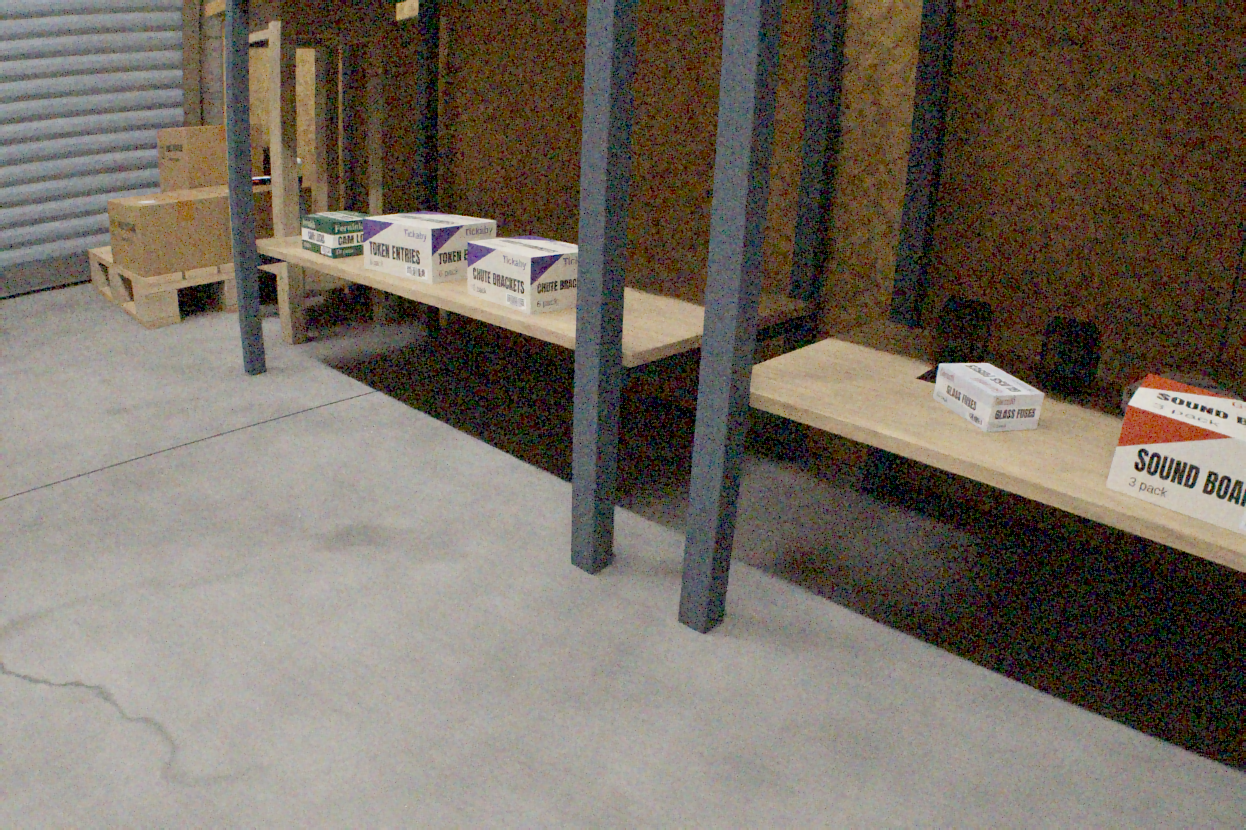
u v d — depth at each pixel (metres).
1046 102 0.983
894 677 0.825
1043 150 1.006
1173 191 0.898
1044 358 0.905
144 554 0.953
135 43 2.399
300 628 0.849
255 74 2.536
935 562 1.058
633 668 0.831
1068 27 0.930
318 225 1.441
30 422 1.329
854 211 1.234
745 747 0.723
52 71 2.197
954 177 1.107
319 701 0.740
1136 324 0.978
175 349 1.803
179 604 0.862
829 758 0.709
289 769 0.649
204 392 1.533
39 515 1.011
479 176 1.829
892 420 0.760
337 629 0.855
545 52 1.591
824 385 0.850
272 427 1.383
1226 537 0.544
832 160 1.188
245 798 0.608
